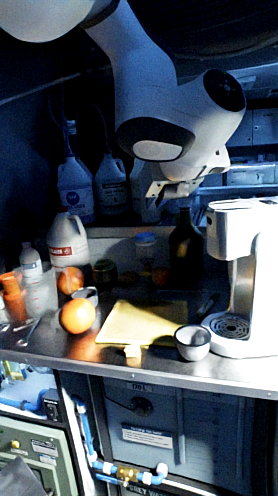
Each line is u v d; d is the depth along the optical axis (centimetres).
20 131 118.1
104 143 147.3
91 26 35.5
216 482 85.6
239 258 71.1
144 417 84.8
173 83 41.7
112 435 91.9
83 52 88.0
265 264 58.1
